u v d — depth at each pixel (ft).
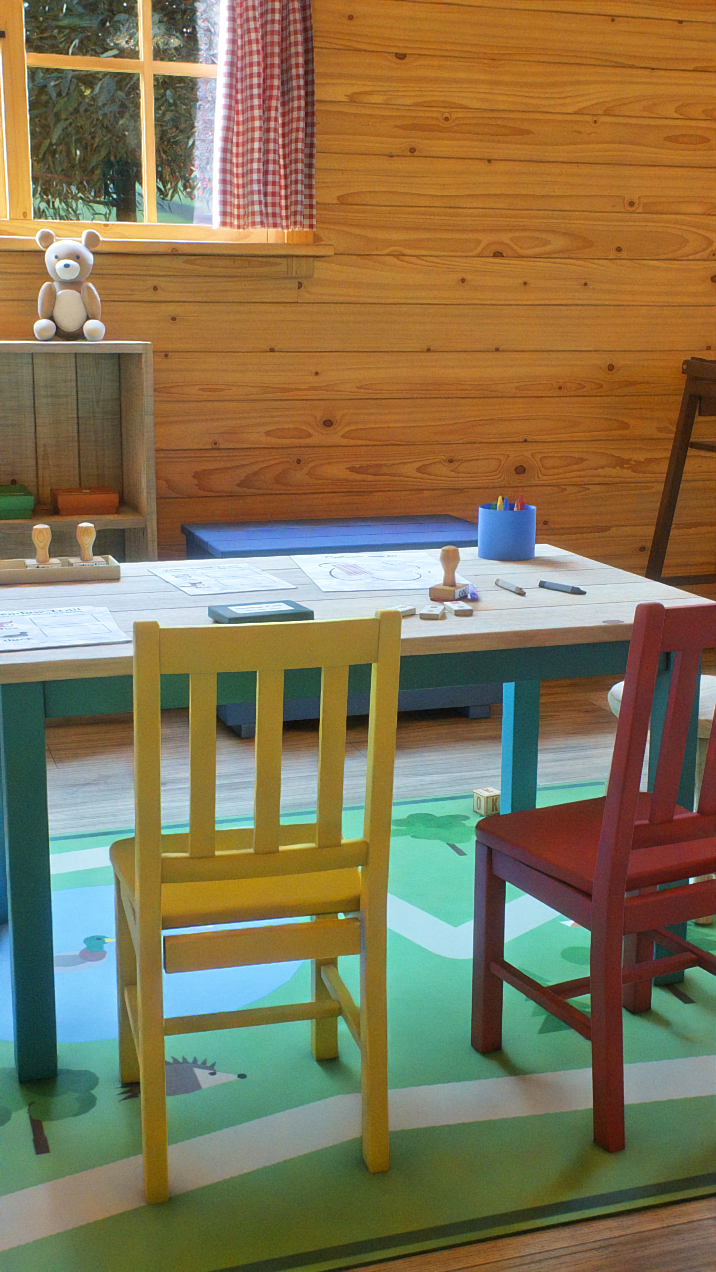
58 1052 5.813
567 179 11.789
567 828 5.623
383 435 11.744
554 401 12.147
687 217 12.182
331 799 4.716
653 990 6.377
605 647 6.023
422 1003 6.238
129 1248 4.612
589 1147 5.180
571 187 11.813
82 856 7.888
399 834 8.248
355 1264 4.545
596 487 12.428
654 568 12.309
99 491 10.515
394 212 11.403
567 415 12.209
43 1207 4.819
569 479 12.335
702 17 11.867
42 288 10.087
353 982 6.428
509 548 7.266
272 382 11.375
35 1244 4.631
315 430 11.561
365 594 6.398
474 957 5.789
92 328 10.008
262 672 4.493
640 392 12.375
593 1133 5.216
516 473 12.173
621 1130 5.158
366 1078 4.985
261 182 10.685
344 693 4.594
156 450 11.209
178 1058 5.770
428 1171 5.028
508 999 6.281
